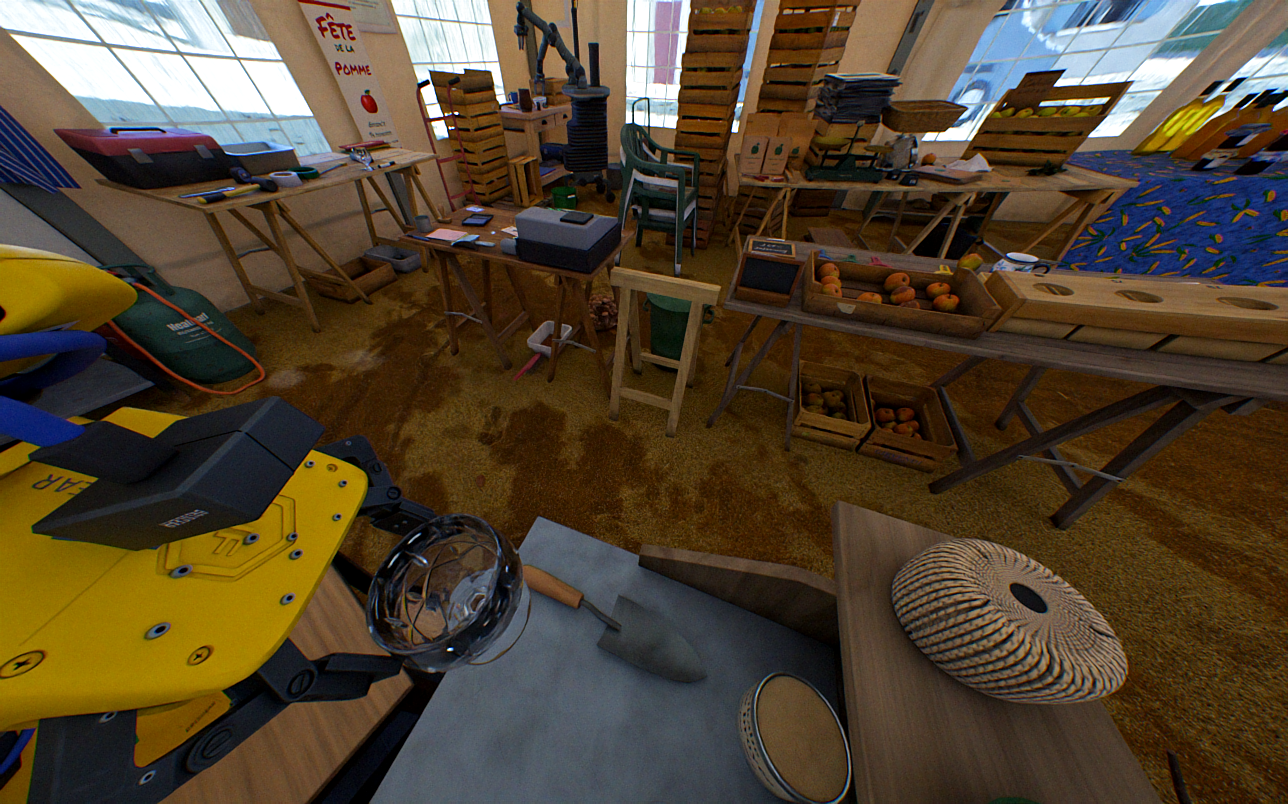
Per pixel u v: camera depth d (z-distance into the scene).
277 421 0.140
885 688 0.248
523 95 3.677
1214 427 1.927
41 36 1.891
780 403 1.986
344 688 0.193
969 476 1.483
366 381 2.053
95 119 2.005
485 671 0.498
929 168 2.517
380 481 0.248
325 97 2.742
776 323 2.562
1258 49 3.140
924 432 1.791
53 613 0.136
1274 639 1.312
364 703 0.620
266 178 2.173
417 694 0.665
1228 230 2.247
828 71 3.005
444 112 3.413
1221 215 2.223
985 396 2.053
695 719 0.468
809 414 1.689
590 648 0.516
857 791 0.227
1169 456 1.793
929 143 3.806
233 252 2.307
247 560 0.170
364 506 0.228
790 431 1.658
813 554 1.398
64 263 0.141
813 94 2.968
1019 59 3.368
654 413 1.915
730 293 1.347
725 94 2.688
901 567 0.282
